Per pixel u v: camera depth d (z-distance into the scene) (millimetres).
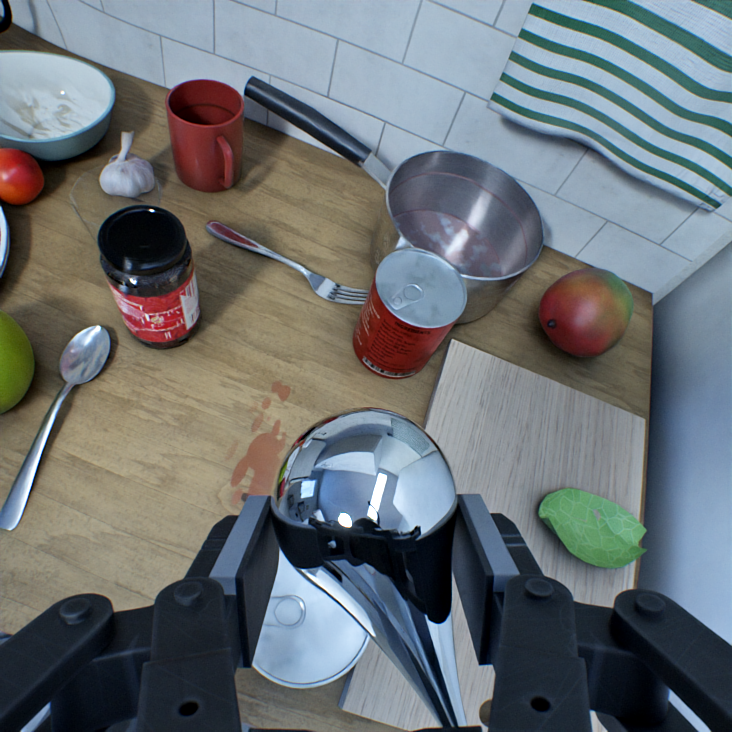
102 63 633
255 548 105
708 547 436
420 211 635
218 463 442
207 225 550
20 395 395
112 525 399
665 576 474
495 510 463
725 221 548
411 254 463
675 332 625
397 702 373
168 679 62
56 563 376
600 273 550
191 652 73
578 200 595
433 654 106
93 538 391
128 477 419
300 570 110
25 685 66
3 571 364
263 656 293
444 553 109
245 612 95
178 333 454
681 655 71
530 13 382
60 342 457
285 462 115
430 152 552
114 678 78
